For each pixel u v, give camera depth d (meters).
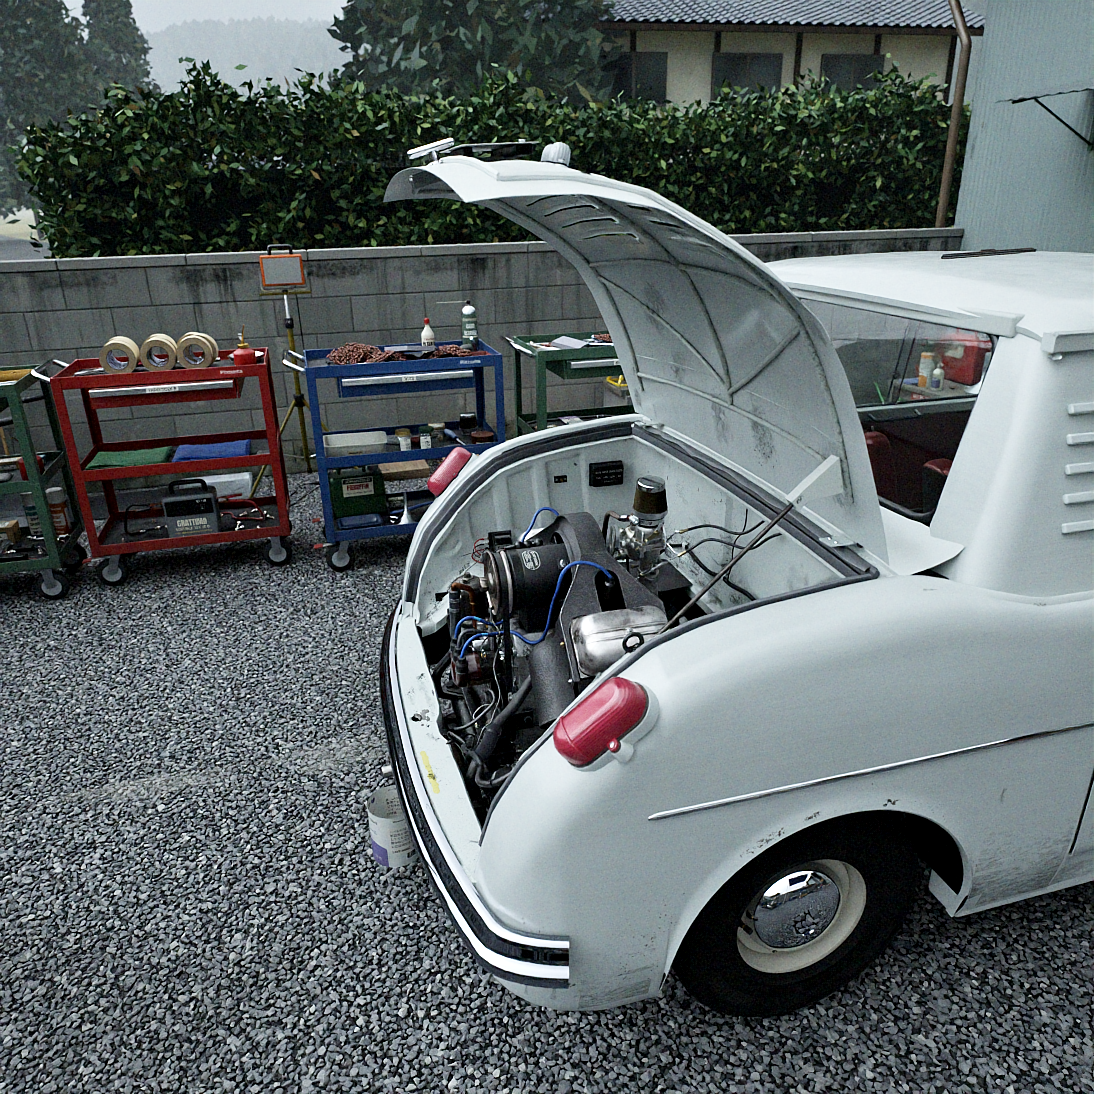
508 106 5.877
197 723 2.518
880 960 1.692
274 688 2.691
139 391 3.121
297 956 1.728
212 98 5.221
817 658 1.204
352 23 22.409
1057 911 1.802
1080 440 1.274
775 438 1.578
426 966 1.702
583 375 3.471
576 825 1.187
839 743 1.261
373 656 2.873
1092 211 4.520
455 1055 1.523
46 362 3.268
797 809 1.289
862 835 1.433
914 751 1.311
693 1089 1.456
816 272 1.791
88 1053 1.538
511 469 2.173
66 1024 1.597
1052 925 1.762
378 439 3.525
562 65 17.023
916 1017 1.575
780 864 1.406
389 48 21.691
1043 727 1.373
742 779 1.234
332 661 2.839
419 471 4.679
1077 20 4.466
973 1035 1.540
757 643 1.196
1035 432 1.269
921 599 1.255
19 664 2.875
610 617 1.554
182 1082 1.487
